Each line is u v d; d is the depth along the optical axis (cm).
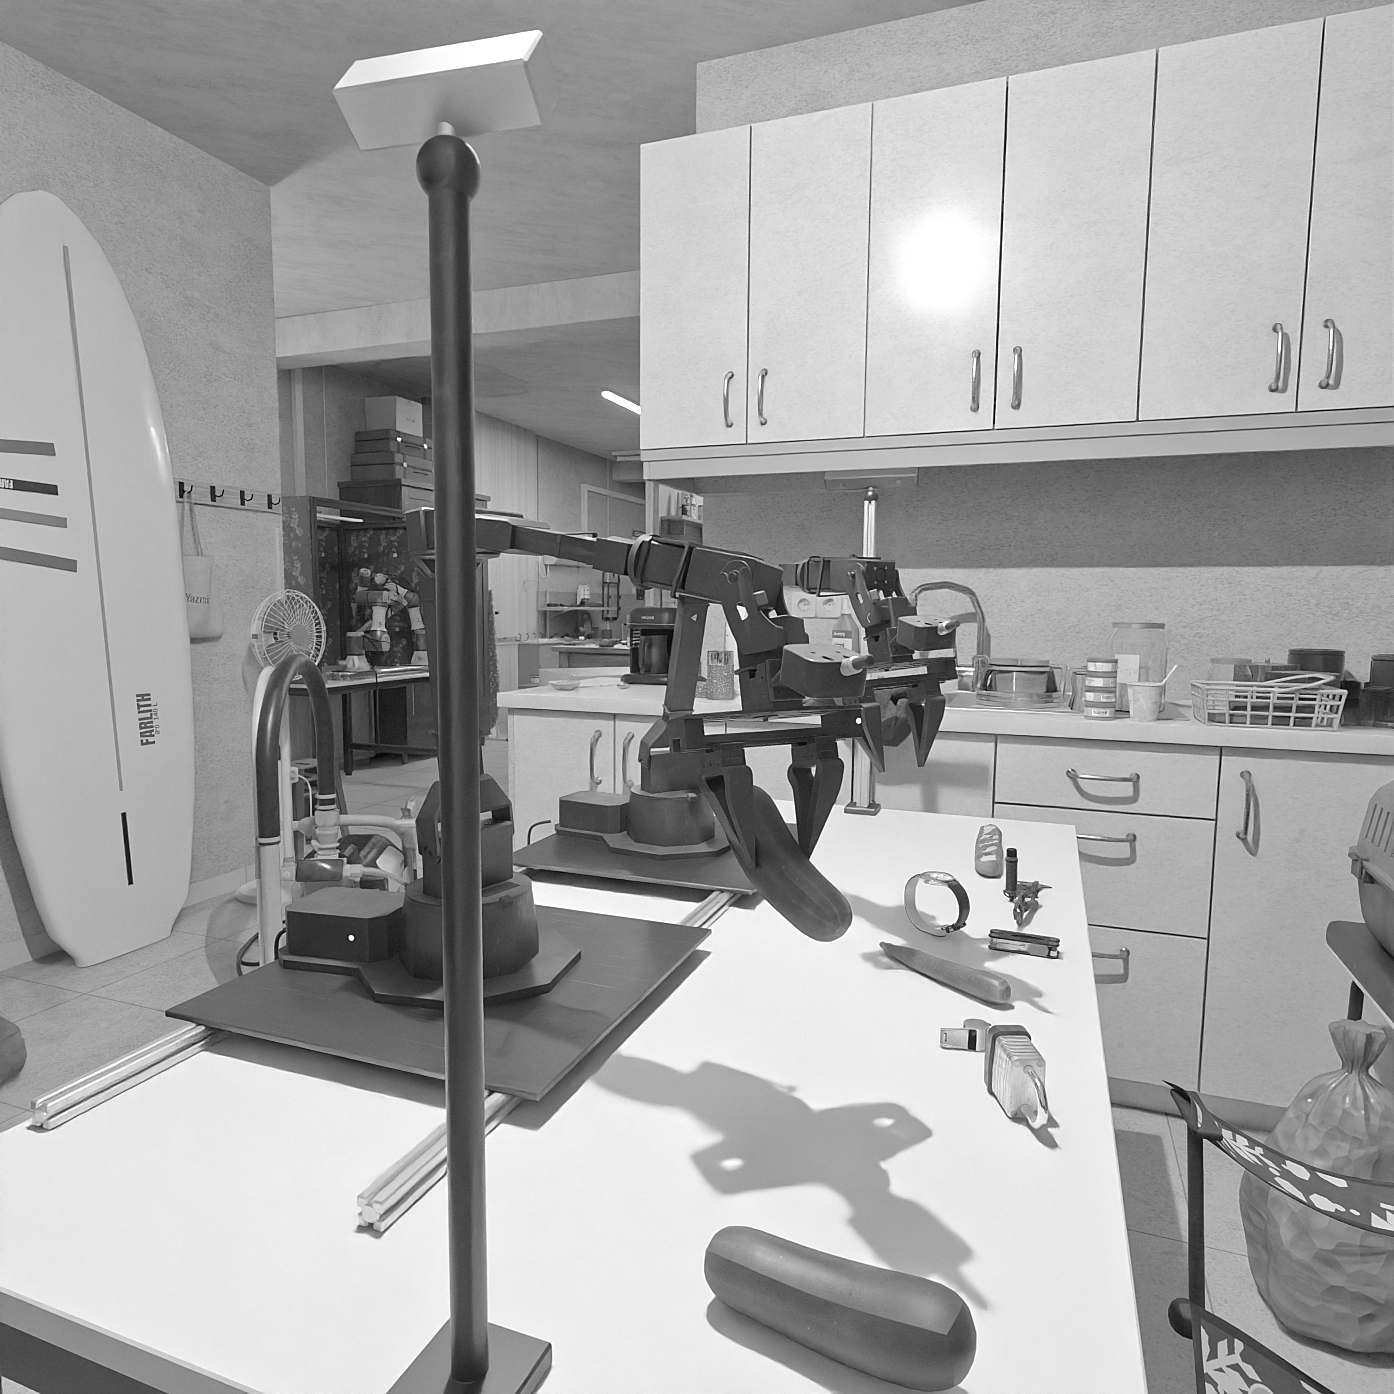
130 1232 56.8
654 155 250.6
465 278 39.8
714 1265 50.0
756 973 97.7
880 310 233.1
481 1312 44.6
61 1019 252.6
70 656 282.4
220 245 348.5
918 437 232.9
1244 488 240.8
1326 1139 141.9
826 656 60.7
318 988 86.6
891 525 274.0
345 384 655.6
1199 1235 97.2
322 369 634.5
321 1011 81.8
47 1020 251.9
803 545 293.2
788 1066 78.0
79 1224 57.5
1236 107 202.2
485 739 782.6
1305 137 198.3
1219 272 206.1
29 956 293.1
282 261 449.1
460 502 40.5
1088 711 203.2
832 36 267.5
